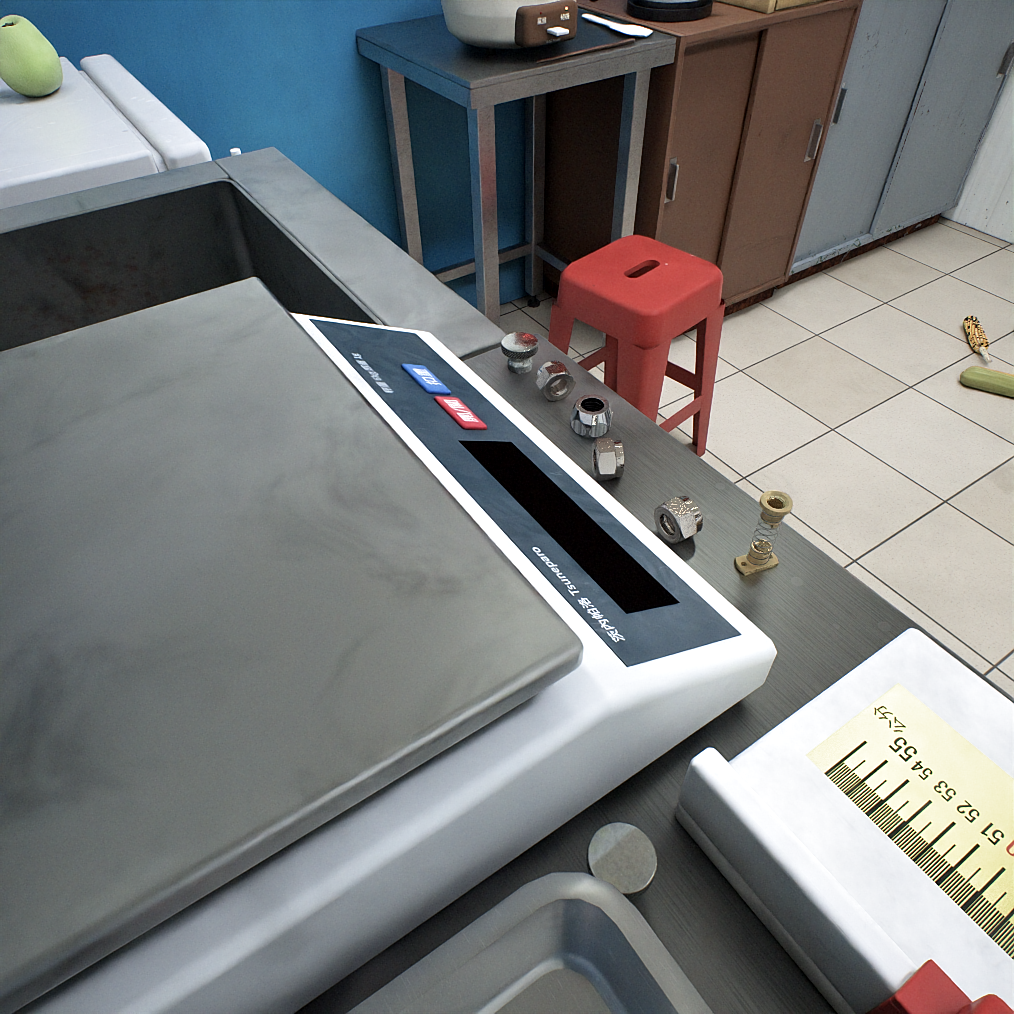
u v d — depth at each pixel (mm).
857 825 283
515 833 255
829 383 1920
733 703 312
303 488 271
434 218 1927
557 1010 249
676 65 1504
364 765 196
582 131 1822
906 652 336
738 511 418
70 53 1322
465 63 1361
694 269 1415
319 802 190
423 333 472
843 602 372
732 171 1812
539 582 279
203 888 182
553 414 483
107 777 195
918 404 1851
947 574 1469
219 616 231
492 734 231
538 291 2181
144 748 200
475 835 235
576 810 278
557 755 234
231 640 225
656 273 1407
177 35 1393
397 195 1782
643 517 416
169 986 188
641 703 250
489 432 378
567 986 254
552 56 1383
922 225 2515
